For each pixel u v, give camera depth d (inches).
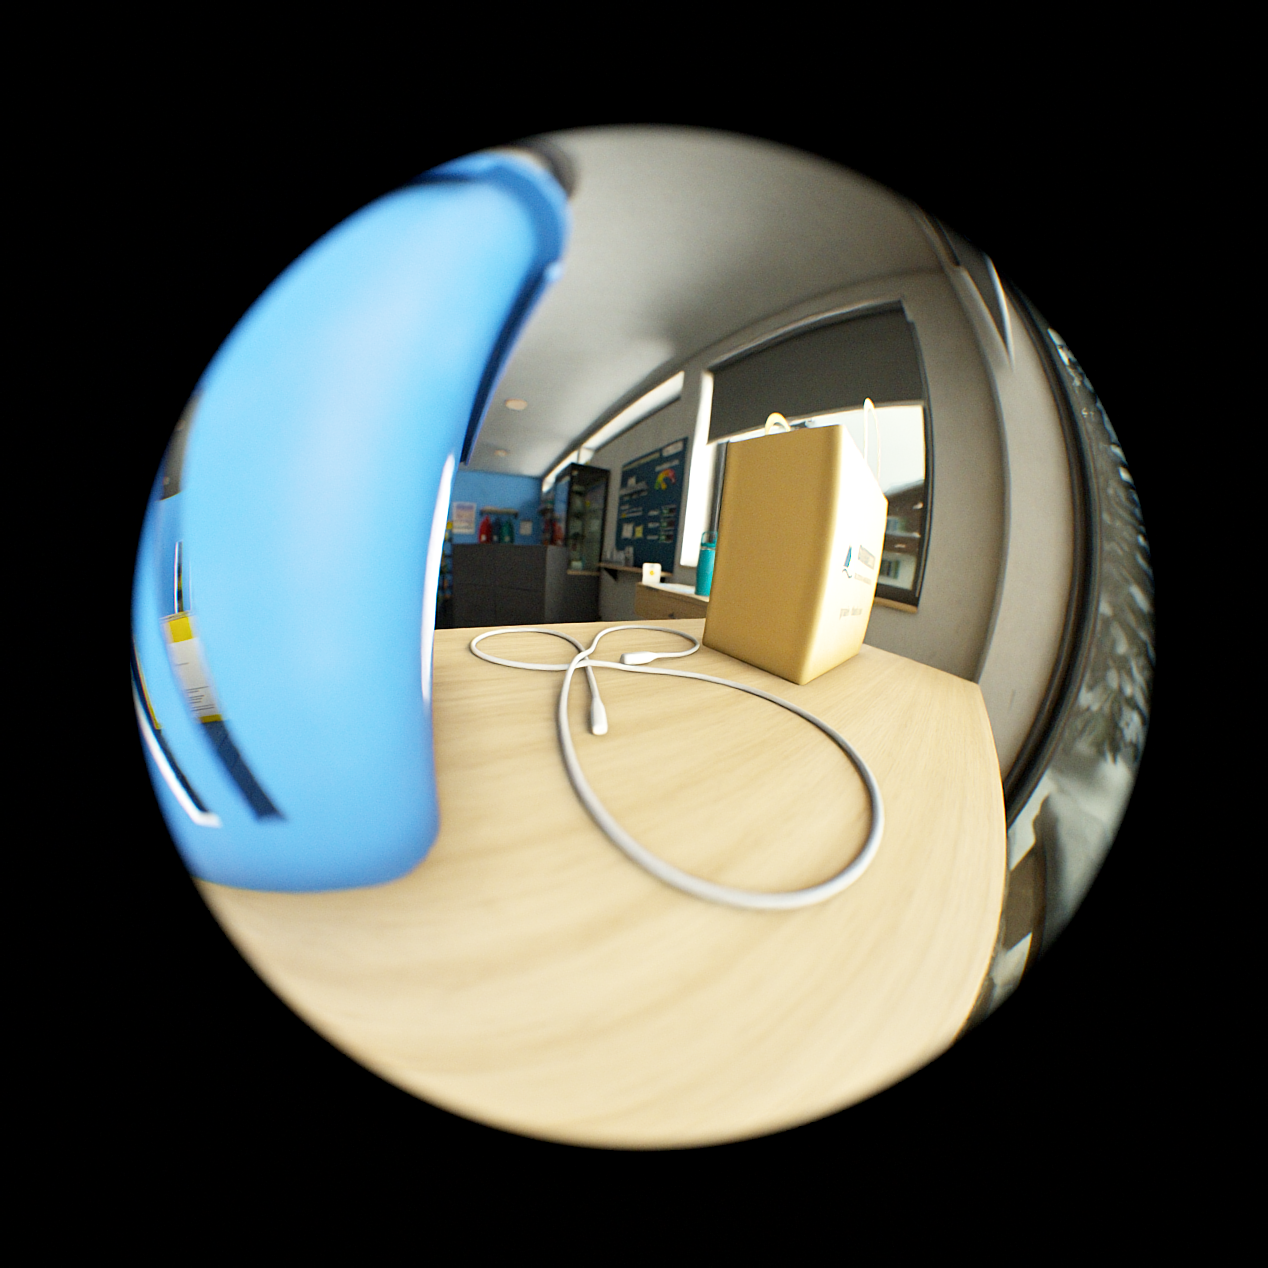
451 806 4.23
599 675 11.00
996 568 18.27
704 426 60.42
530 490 199.42
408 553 2.01
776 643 12.72
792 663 12.10
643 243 21.35
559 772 5.74
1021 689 13.35
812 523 10.65
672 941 2.62
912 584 33.65
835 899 2.97
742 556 13.83
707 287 31.31
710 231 17.10
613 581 101.46
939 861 2.97
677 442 65.13
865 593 15.66
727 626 15.04
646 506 79.44
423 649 3.13
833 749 7.20
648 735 7.51
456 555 68.98
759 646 13.51
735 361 48.85
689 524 66.73
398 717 2.31
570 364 62.39
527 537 209.83
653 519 76.89
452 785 4.72
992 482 16.35
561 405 88.40
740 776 6.13
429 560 2.94
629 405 84.85
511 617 71.26
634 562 87.16
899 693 11.62
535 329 45.41
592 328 46.83
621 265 27.03
